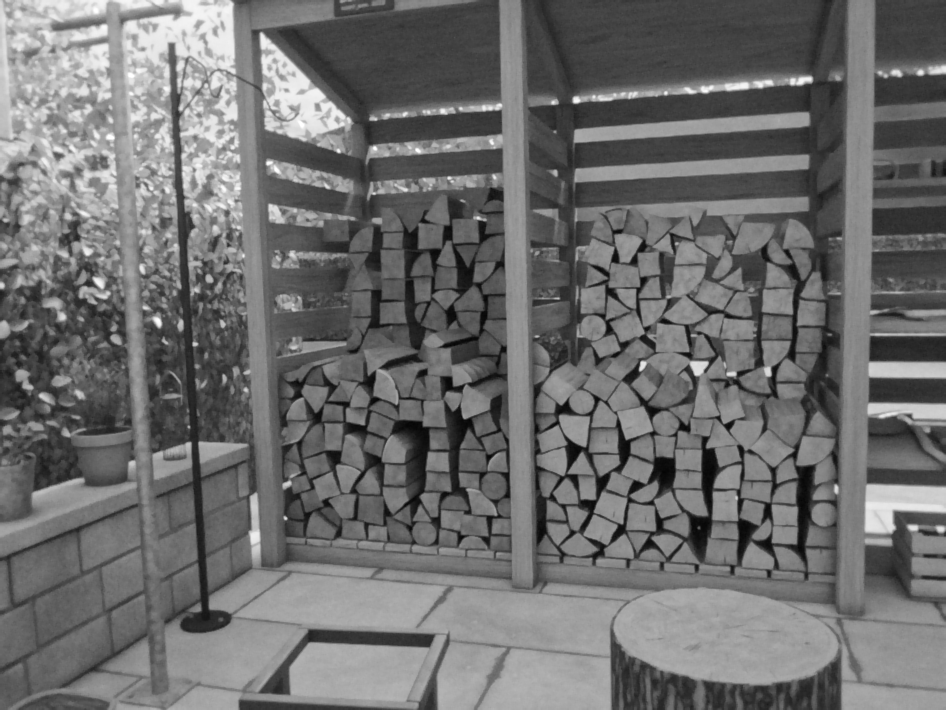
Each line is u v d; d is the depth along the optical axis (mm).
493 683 2068
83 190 3050
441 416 2797
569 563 2717
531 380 2652
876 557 2891
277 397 2949
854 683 2013
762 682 1239
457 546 2848
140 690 2062
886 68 3135
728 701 1240
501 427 2762
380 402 2874
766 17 2838
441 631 884
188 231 3545
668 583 2634
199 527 2444
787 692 1238
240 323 3888
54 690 1881
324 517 2989
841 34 2919
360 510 2934
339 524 2975
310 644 2320
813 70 3141
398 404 2902
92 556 2185
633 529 2662
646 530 2651
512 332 2615
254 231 2841
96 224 3023
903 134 3100
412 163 3667
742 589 2570
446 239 3222
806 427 2479
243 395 3911
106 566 2238
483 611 2521
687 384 2816
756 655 1327
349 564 2957
